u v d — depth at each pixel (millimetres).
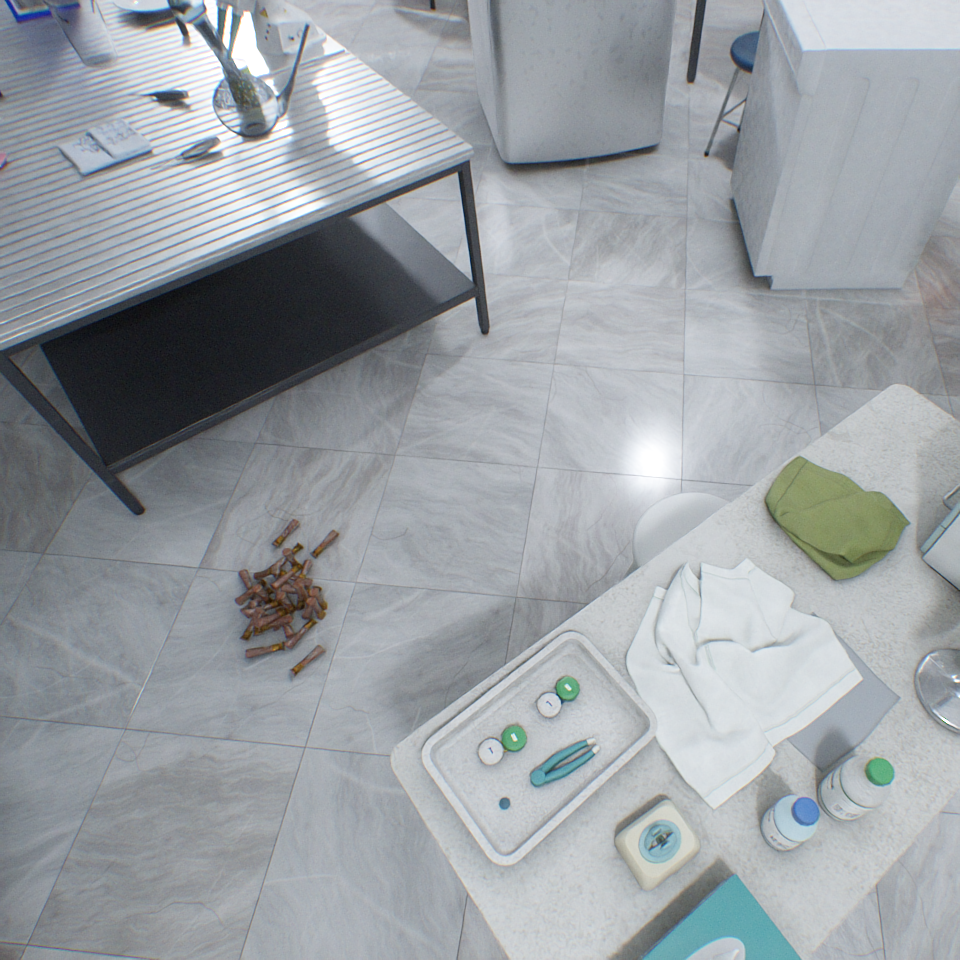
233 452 2275
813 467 1324
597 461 2281
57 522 2116
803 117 2214
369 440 2313
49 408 1749
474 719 1050
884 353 2583
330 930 1546
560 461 2279
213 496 2179
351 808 1685
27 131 2033
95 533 2097
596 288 2757
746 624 1126
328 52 2311
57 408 2366
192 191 1884
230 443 2296
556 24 2727
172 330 2263
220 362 2188
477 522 2143
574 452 2300
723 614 1147
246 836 1648
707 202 3091
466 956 1524
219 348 2222
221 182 1909
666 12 2821
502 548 2093
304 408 2385
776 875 949
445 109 3489
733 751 1006
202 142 1965
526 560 2072
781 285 2755
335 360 2228
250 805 1685
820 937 910
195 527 2115
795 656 1091
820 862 959
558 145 3124
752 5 4221
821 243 2602
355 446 2298
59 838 1638
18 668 1863
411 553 2078
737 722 1034
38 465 2233
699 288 2768
